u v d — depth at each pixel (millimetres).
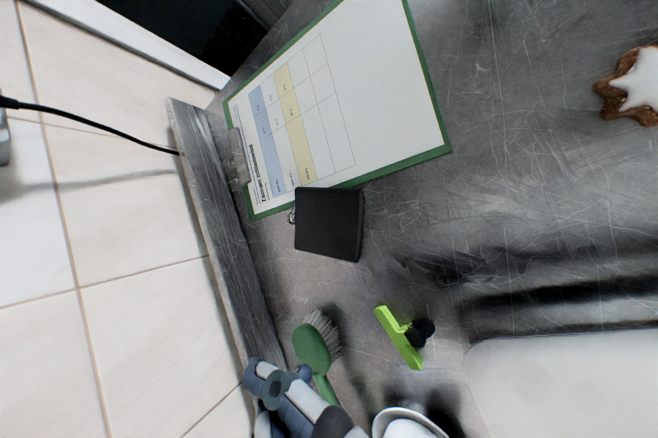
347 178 256
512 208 183
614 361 133
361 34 233
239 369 323
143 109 350
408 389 242
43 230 219
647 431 129
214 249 313
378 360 258
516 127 178
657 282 147
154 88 380
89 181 262
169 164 351
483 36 184
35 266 207
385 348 252
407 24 210
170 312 280
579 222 164
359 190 231
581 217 163
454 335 214
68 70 286
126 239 271
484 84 186
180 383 262
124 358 232
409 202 225
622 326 157
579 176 162
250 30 1286
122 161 299
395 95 221
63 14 298
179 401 255
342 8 242
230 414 292
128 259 265
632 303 154
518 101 176
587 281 164
